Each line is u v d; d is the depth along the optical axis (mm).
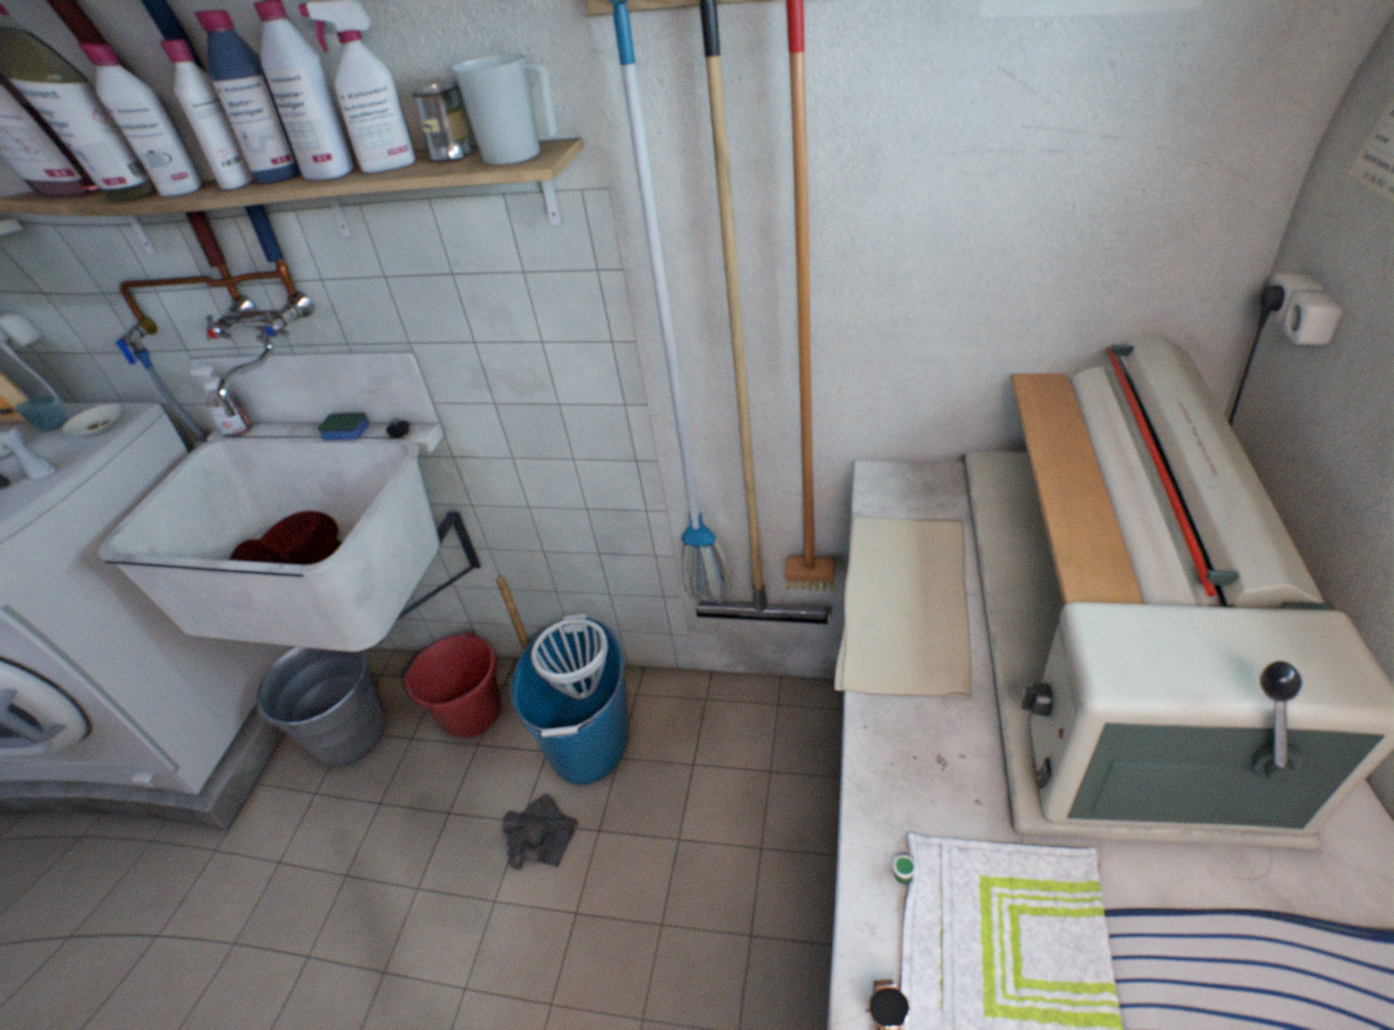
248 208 1461
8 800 2004
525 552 2028
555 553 2013
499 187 1408
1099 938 859
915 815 1025
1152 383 1216
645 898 1759
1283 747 758
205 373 1726
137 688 1742
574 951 1679
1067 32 1117
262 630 1619
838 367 1541
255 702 2132
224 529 1858
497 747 2102
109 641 1670
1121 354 1310
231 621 1615
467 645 2173
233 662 2048
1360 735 763
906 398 1564
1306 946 850
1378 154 1036
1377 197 1029
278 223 1514
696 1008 1570
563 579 2074
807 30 1174
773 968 1620
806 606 2003
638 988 1610
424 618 2278
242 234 1541
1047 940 872
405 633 2342
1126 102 1164
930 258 1376
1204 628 854
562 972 1646
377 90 1217
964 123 1226
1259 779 828
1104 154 1220
